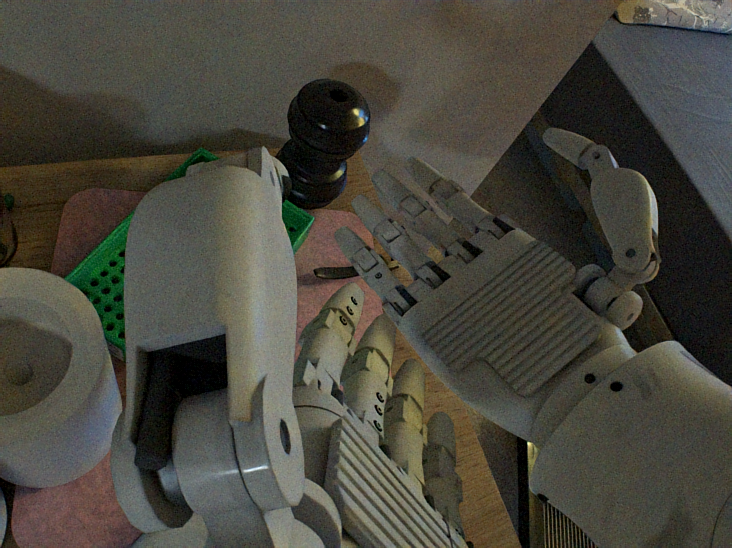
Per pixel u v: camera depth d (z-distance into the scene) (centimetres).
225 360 6.3
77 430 22.0
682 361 16.9
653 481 14.1
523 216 177.7
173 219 6.6
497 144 61.2
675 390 15.6
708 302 127.7
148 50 34.5
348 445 9.2
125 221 33.5
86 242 34.5
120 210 36.5
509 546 34.3
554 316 21.5
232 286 6.1
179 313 5.9
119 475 5.3
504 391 20.7
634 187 21.9
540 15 44.5
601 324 20.9
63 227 34.4
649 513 13.9
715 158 138.1
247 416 5.3
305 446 9.3
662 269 137.6
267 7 35.0
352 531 7.6
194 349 6.1
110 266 33.0
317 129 34.2
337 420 9.8
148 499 5.3
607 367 18.5
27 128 36.2
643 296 142.4
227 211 6.6
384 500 9.0
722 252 122.9
